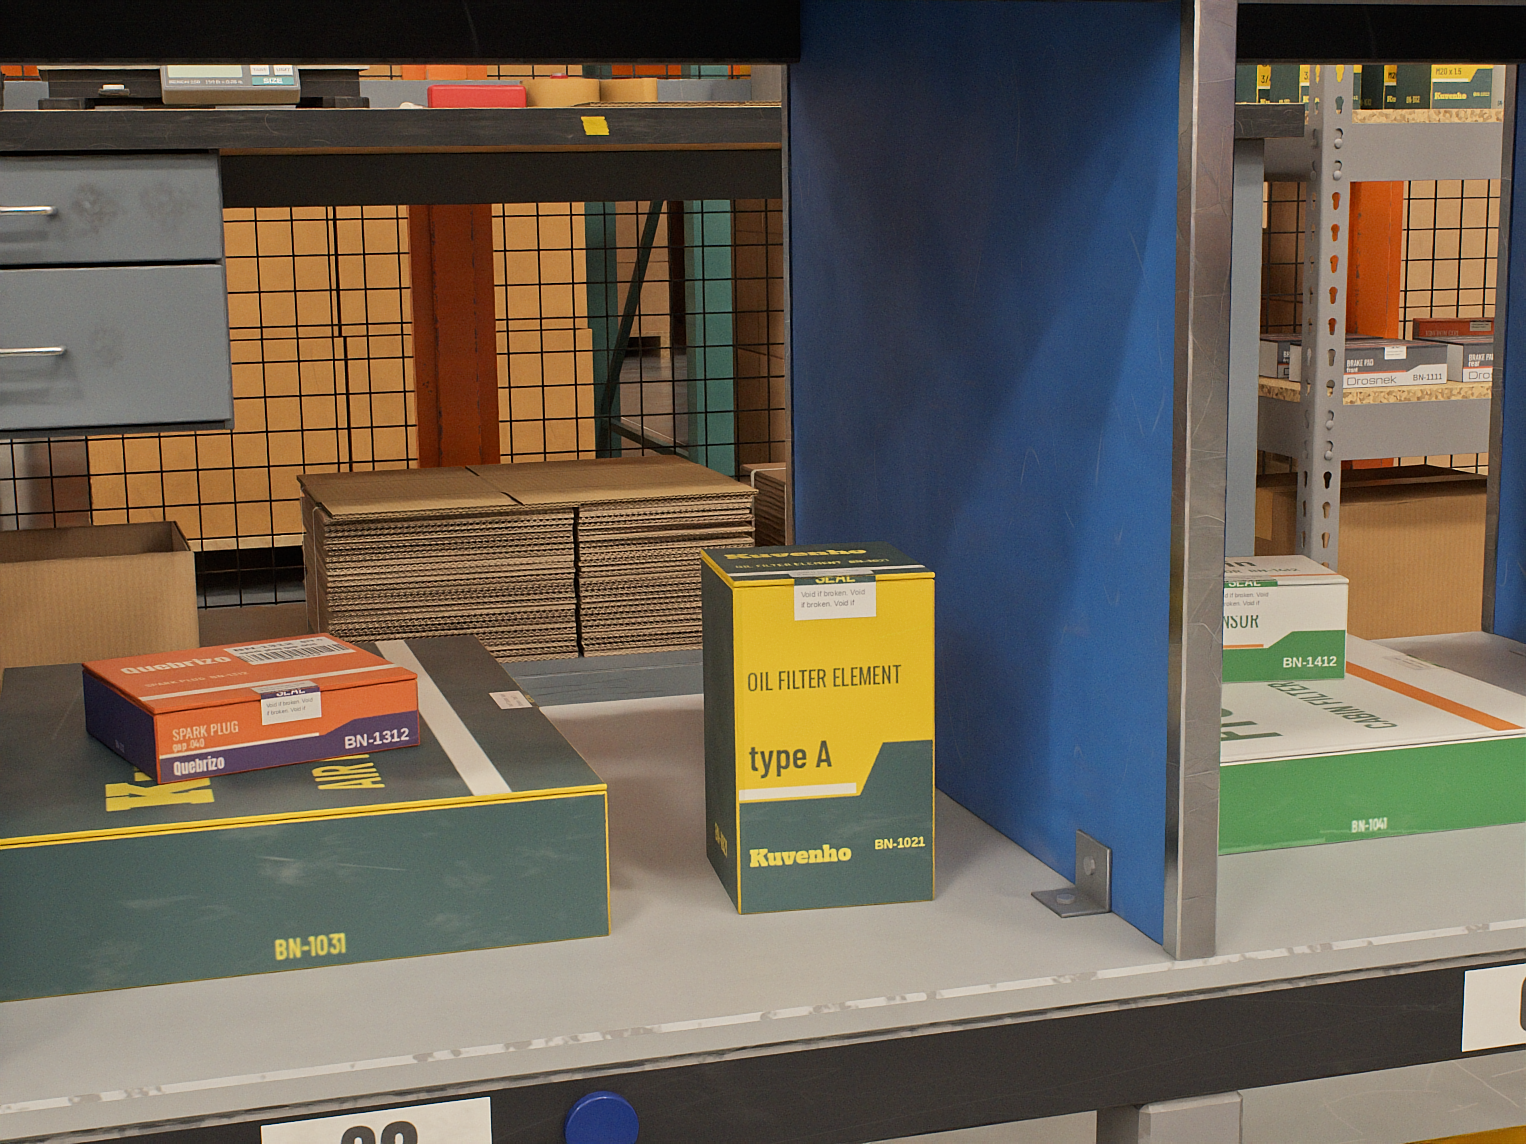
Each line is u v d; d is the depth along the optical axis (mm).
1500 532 1288
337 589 2707
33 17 1007
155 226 2360
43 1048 709
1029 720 887
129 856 753
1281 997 785
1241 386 2780
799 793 823
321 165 3063
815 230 1105
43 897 747
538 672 2720
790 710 817
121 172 2342
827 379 1102
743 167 3230
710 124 2495
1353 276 3697
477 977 767
